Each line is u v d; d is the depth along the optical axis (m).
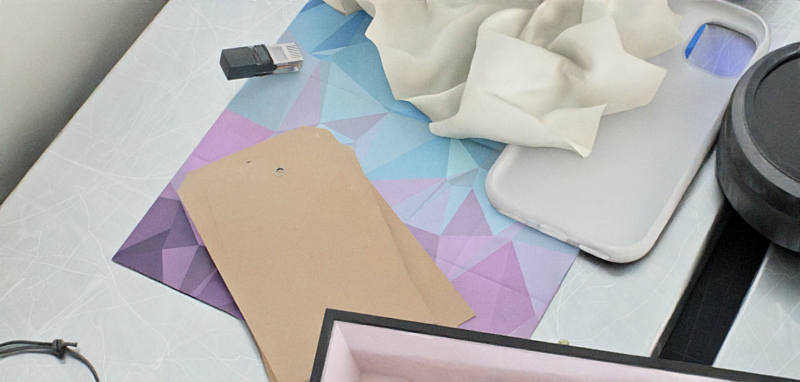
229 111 0.669
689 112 0.656
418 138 0.656
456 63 0.661
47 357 0.603
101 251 0.631
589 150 0.631
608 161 0.643
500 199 0.625
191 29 0.700
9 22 0.683
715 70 0.671
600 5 0.647
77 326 0.611
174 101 0.675
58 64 0.732
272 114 0.667
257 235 0.622
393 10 0.683
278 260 0.614
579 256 0.618
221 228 0.625
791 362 0.585
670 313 0.602
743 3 0.693
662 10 0.654
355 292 0.601
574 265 0.616
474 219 0.630
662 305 0.603
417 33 0.688
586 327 0.599
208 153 0.656
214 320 0.609
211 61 0.688
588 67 0.642
